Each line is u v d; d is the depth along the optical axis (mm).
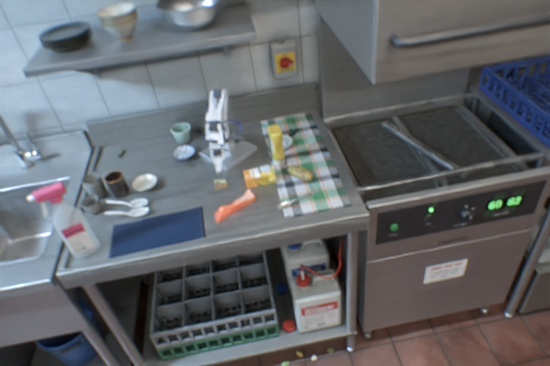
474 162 1573
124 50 1271
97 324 1922
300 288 1657
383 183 1401
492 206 1418
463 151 1630
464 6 963
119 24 1274
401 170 1582
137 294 2029
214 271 1947
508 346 1816
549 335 1834
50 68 1242
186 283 1845
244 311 1733
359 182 1532
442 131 1745
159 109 1716
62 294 1306
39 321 1368
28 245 1724
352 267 1483
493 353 1800
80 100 1638
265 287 1760
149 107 1703
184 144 1709
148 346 1810
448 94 1820
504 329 1876
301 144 1620
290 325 1794
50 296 1303
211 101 1476
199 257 1276
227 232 1303
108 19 1260
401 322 1799
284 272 2036
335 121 1745
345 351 1876
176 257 1260
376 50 996
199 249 1255
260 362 1878
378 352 1856
